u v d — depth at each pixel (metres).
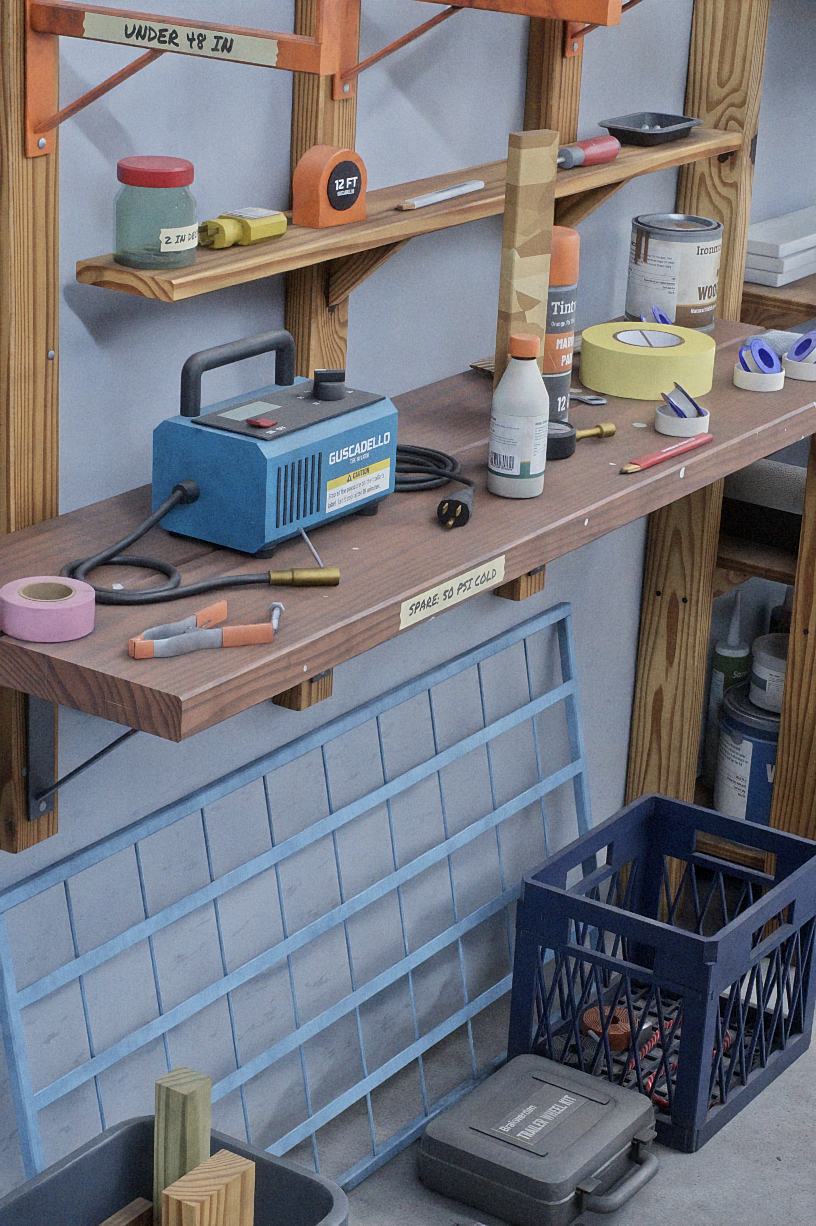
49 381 2.272
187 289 2.224
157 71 2.357
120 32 2.086
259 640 2.044
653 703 3.499
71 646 2.020
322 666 2.088
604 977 3.334
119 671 1.976
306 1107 3.033
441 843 3.045
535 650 3.248
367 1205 2.901
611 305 3.202
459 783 3.162
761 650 3.495
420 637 2.999
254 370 2.595
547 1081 3.029
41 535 2.266
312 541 2.287
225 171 2.478
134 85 2.334
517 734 3.260
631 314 3.083
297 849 2.808
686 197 3.266
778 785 3.423
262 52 2.012
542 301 2.467
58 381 2.282
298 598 2.148
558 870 3.133
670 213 3.112
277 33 2.020
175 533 2.280
